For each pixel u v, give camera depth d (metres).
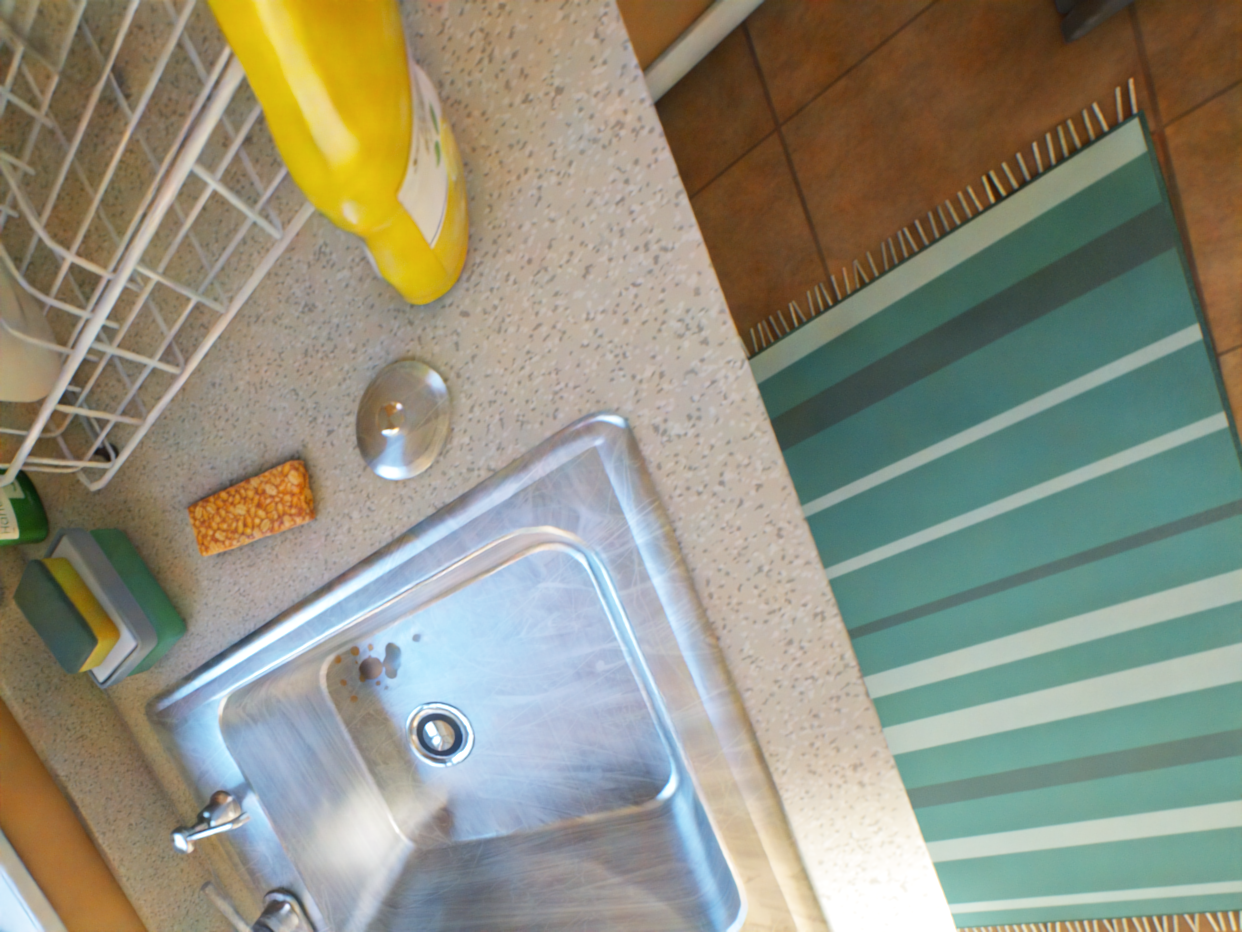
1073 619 0.791
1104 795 0.846
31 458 0.359
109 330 0.401
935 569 0.841
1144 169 0.630
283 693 0.594
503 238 0.266
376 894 0.609
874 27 0.684
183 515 0.435
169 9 0.283
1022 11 0.632
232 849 0.577
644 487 0.274
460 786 0.620
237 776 0.526
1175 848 0.830
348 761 0.660
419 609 0.559
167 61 0.310
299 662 0.529
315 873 0.554
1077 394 0.713
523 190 0.255
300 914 0.548
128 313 0.388
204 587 0.454
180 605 0.476
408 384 0.306
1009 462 0.764
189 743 0.543
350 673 0.635
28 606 0.430
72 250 0.365
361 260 0.301
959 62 0.665
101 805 0.535
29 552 0.555
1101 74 0.623
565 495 0.294
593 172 0.241
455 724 0.591
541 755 0.556
